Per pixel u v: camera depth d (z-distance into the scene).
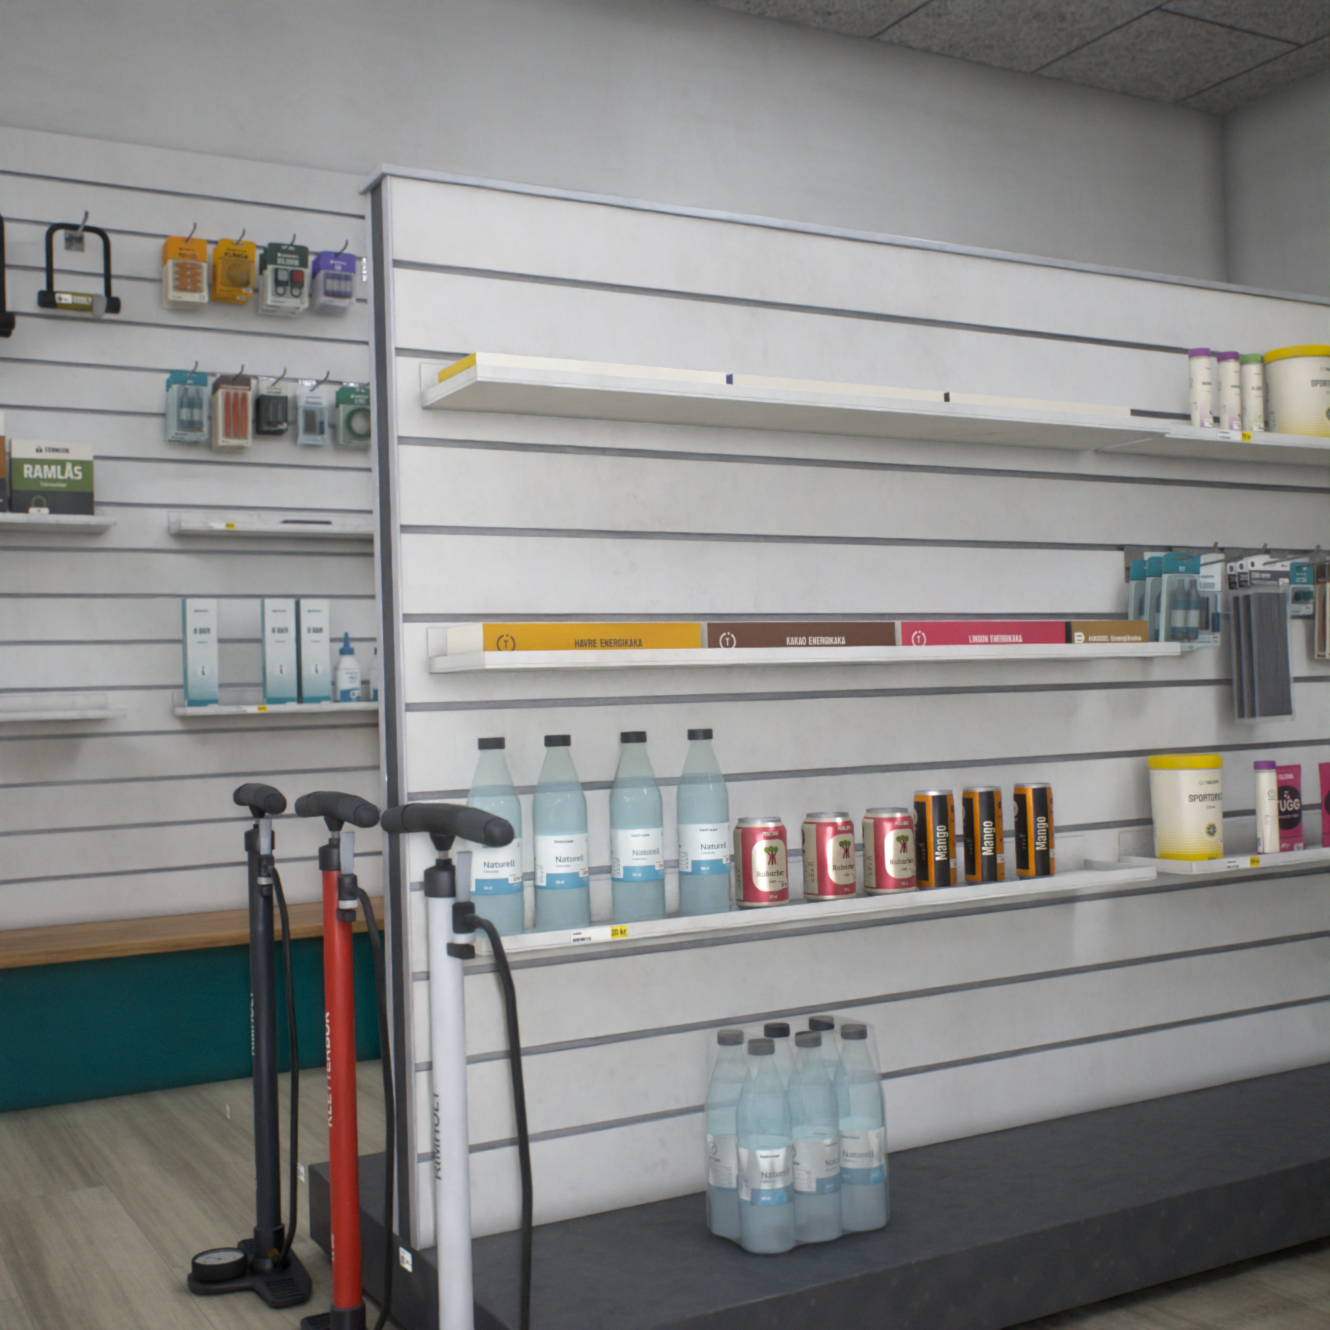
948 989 2.215
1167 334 2.460
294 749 3.663
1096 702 2.358
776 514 2.096
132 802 3.484
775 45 4.416
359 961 3.366
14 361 3.412
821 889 1.994
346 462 3.750
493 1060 1.873
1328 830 2.481
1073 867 2.320
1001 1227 1.832
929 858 2.084
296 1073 1.991
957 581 2.239
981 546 2.276
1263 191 5.122
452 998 1.517
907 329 2.214
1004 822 2.263
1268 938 2.515
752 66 4.376
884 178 4.582
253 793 2.064
